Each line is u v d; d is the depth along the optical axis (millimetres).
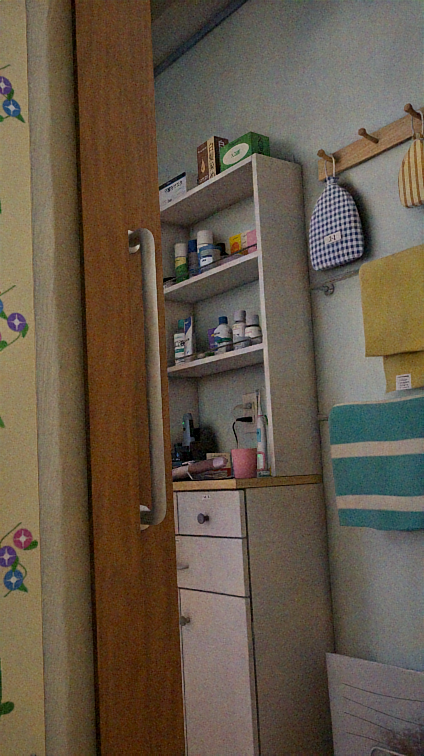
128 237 962
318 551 2269
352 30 2273
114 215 900
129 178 990
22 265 825
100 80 912
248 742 2064
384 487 1961
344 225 2181
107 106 914
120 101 925
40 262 848
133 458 874
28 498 796
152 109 1026
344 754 2075
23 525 789
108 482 851
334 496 2280
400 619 2071
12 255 820
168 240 2863
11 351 805
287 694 2135
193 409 2832
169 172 3055
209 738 2204
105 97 914
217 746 2173
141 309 975
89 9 916
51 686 795
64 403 844
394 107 2136
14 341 809
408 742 1902
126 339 888
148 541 939
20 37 858
